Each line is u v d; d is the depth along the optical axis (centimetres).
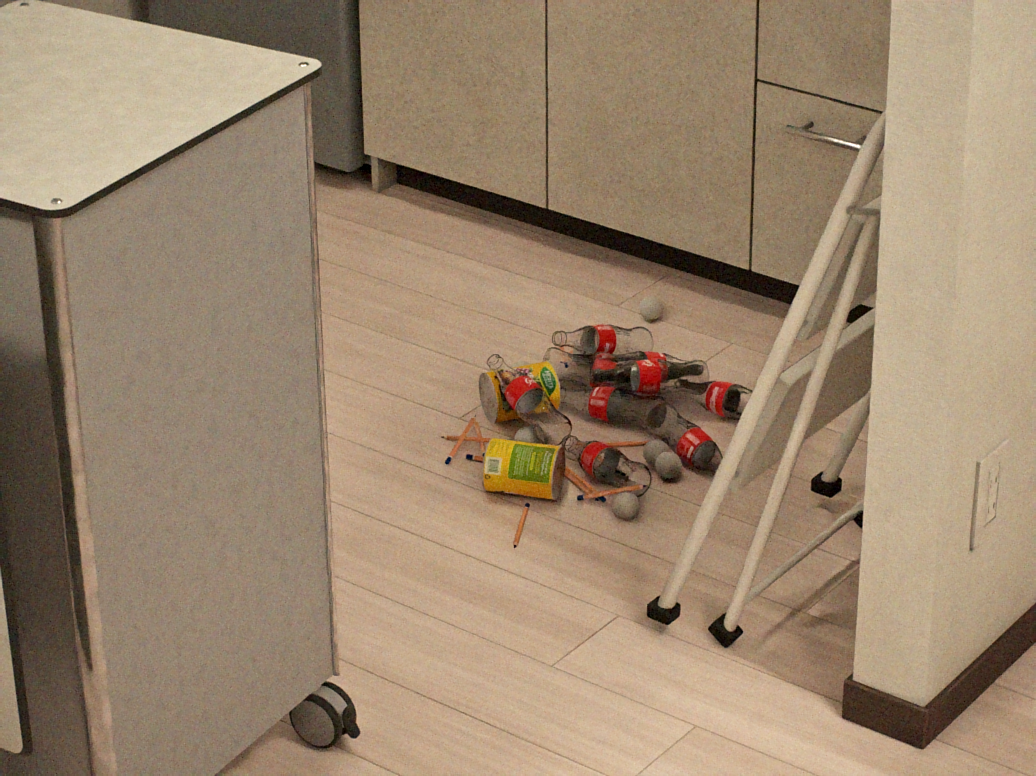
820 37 400.6
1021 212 305.8
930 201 294.6
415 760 324.4
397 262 448.4
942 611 319.4
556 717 332.1
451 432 396.7
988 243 300.7
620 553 366.2
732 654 344.0
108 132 272.5
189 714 299.1
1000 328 309.9
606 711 333.2
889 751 324.7
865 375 352.2
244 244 286.8
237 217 284.4
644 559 364.7
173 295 277.8
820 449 391.0
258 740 328.3
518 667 342.0
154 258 273.3
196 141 271.4
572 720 331.5
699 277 442.2
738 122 416.3
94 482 273.5
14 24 301.2
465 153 454.4
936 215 294.8
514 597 356.6
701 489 381.2
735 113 416.0
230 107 277.9
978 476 315.6
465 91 449.0
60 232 258.3
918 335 302.6
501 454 376.4
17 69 288.7
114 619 282.2
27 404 270.9
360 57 463.9
